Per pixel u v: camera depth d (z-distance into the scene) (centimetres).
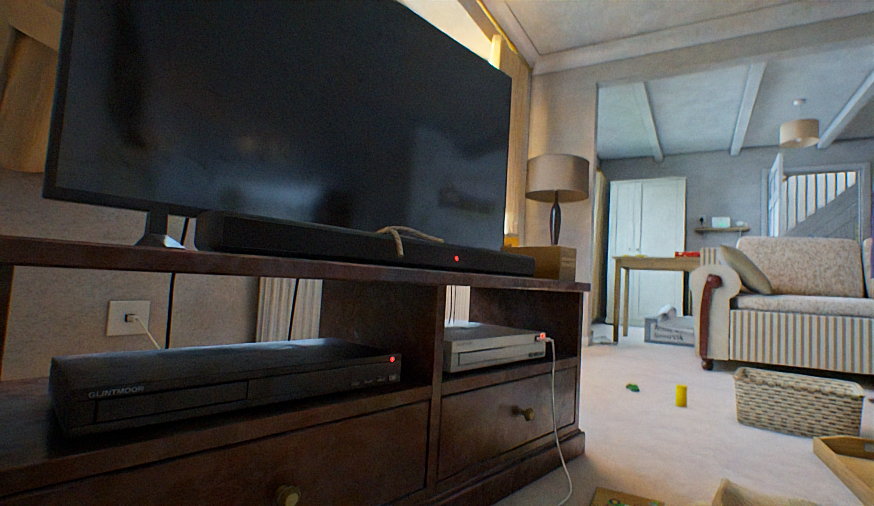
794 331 221.2
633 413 149.6
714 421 145.0
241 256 47.8
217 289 126.7
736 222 522.2
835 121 436.6
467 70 114.6
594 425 134.0
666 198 528.8
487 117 121.0
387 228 75.7
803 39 274.5
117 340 105.0
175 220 116.1
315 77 81.7
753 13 281.2
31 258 35.5
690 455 113.0
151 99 62.4
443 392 73.8
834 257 265.1
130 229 107.0
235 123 71.0
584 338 321.4
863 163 479.5
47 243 36.2
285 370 55.9
